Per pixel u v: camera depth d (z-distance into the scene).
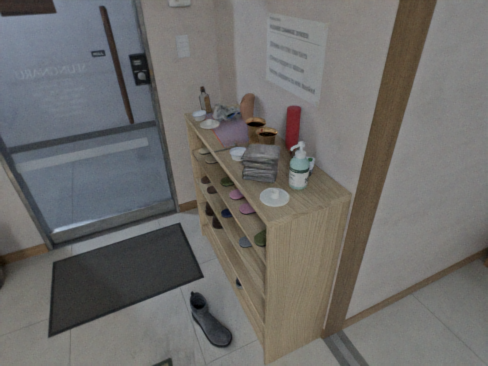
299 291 1.225
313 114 1.133
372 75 0.838
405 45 0.781
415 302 1.708
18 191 1.813
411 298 1.729
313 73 1.070
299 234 1.028
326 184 1.087
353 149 0.983
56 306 1.731
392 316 1.643
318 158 1.176
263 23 1.293
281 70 1.256
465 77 0.959
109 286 1.834
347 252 1.200
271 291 1.137
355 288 1.412
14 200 1.825
